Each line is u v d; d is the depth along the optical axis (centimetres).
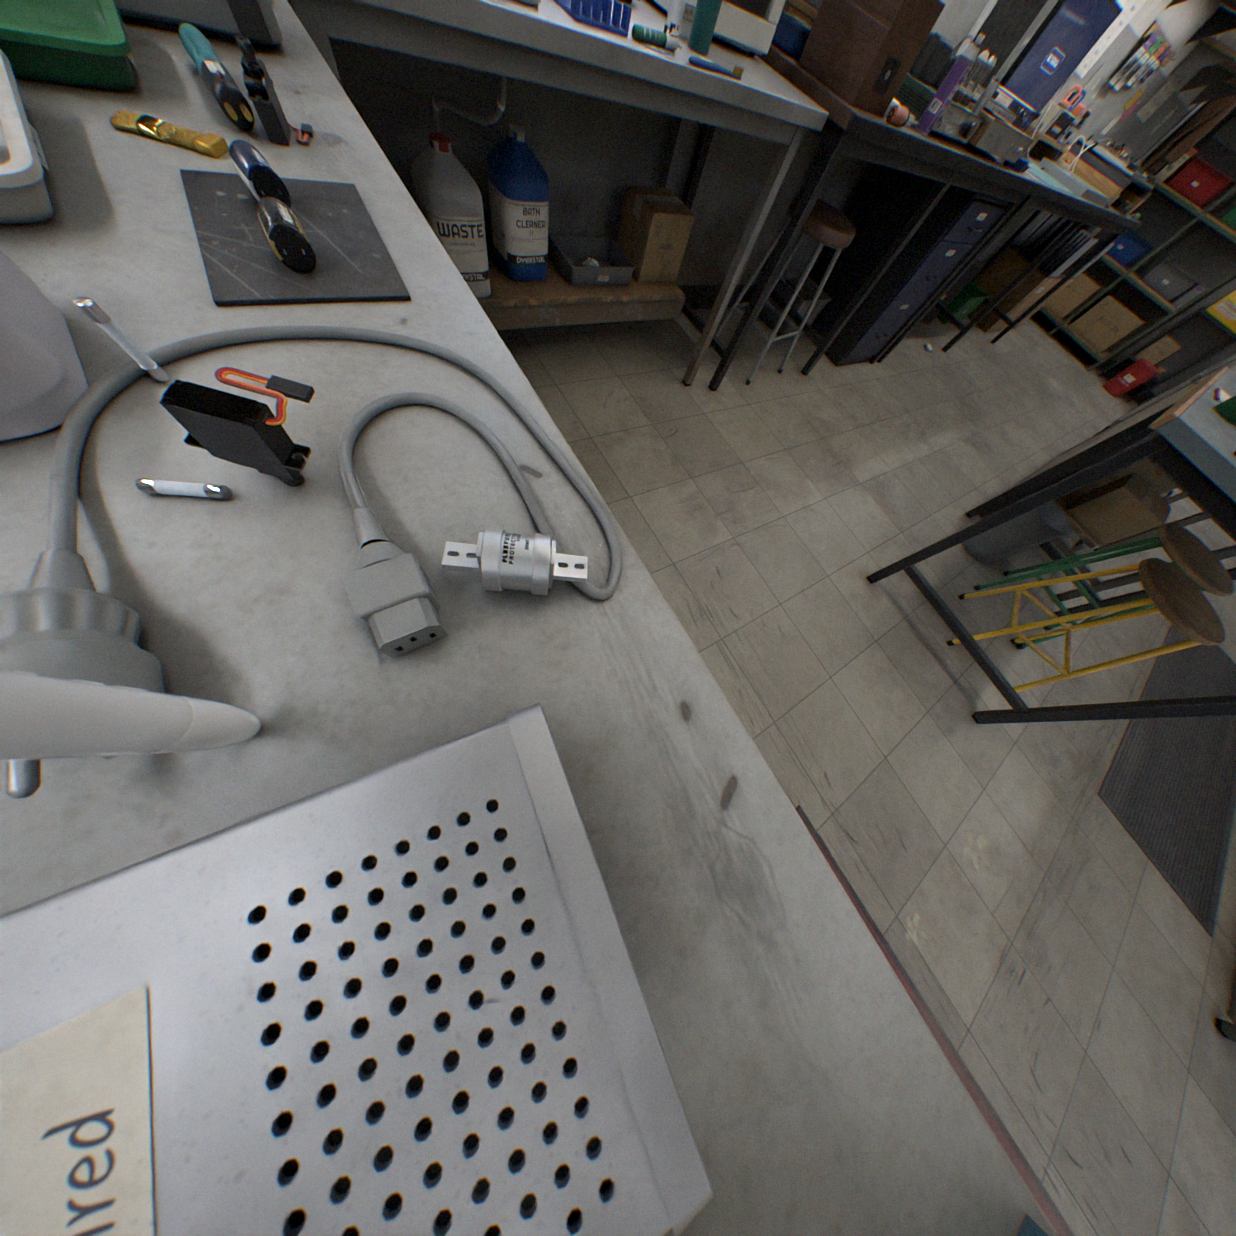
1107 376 348.6
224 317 17.4
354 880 6.6
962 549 161.6
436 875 7.0
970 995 87.7
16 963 5.3
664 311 138.9
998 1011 87.9
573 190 116.2
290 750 11.6
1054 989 93.7
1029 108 116.8
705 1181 6.2
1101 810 122.7
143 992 5.5
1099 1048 90.7
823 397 181.7
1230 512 66.8
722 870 13.5
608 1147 6.1
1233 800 143.6
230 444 12.4
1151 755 140.6
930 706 120.6
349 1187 5.7
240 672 12.1
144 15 25.2
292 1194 5.1
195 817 10.4
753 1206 10.2
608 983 6.9
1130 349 331.5
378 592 12.4
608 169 115.7
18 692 5.6
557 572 14.7
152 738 7.8
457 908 6.9
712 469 138.0
